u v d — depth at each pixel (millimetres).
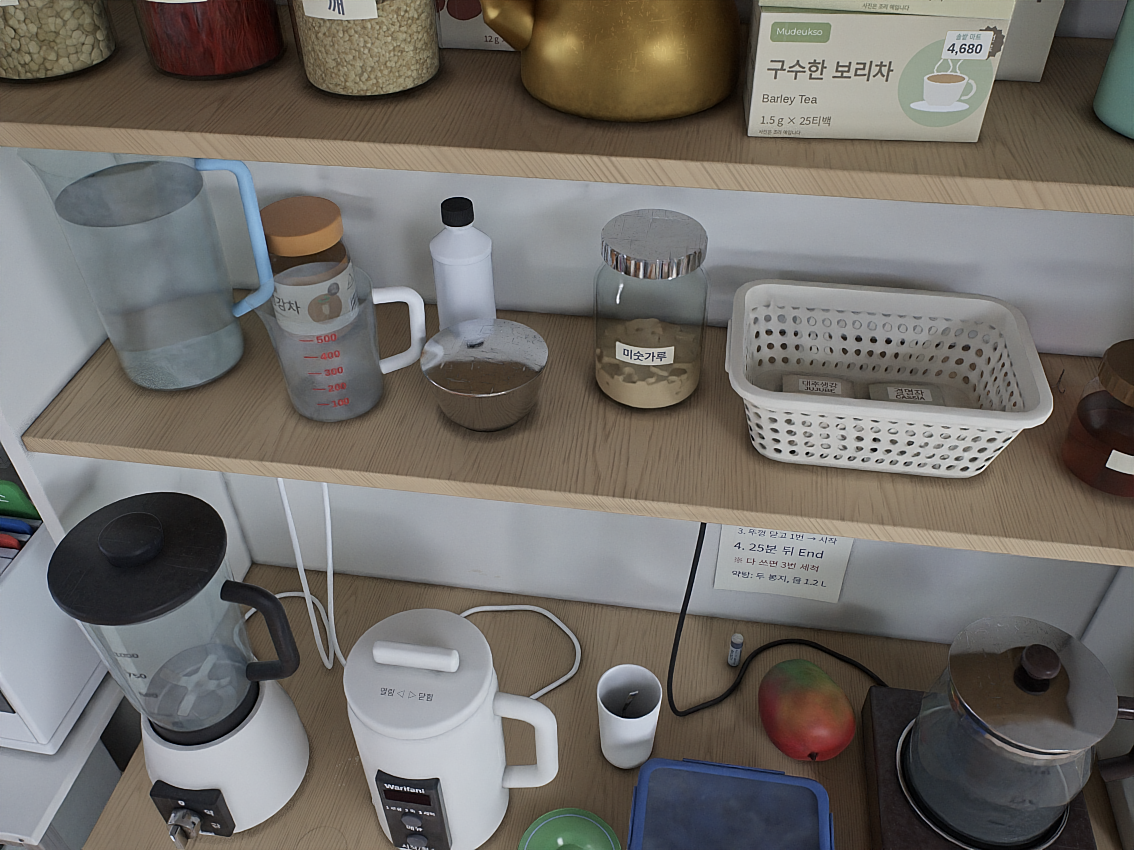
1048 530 740
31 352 843
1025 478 784
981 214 833
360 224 939
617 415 850
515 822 1038
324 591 1282
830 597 1177
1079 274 855
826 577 1158
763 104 587
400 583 1291
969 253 859
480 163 599
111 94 667
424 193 906
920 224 848
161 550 839
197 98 659
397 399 871
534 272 944
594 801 1055
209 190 940
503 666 1189
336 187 916
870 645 1206
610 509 782
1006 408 773
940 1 538
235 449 822
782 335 937
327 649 1212
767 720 1071
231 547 1255
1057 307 880
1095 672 884
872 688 1088
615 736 1037
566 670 1184
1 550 987
